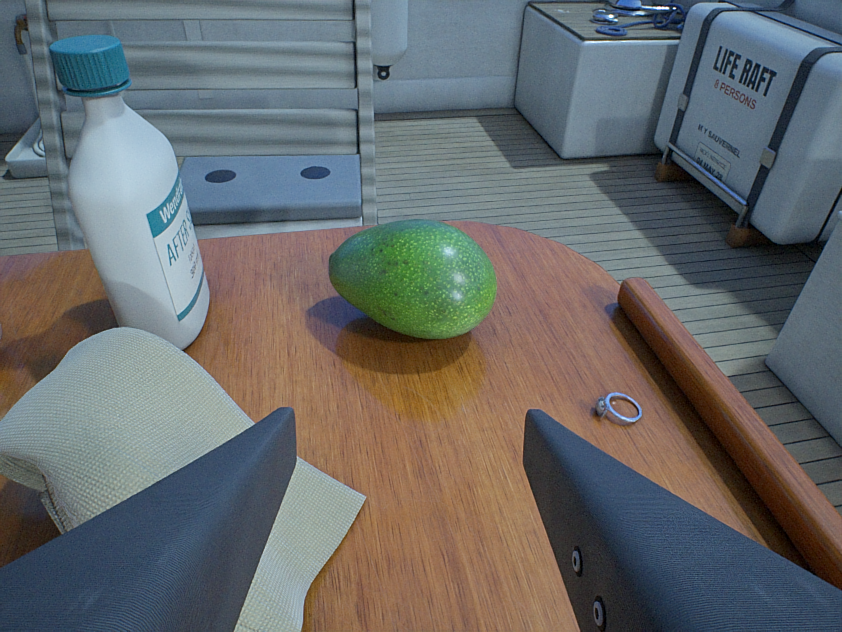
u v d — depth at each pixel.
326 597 0.232
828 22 1.772
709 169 1.961
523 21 2.565
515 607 0.231
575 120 2.235
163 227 0.295
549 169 2.271
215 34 2.351
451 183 2.153
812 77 1.519
